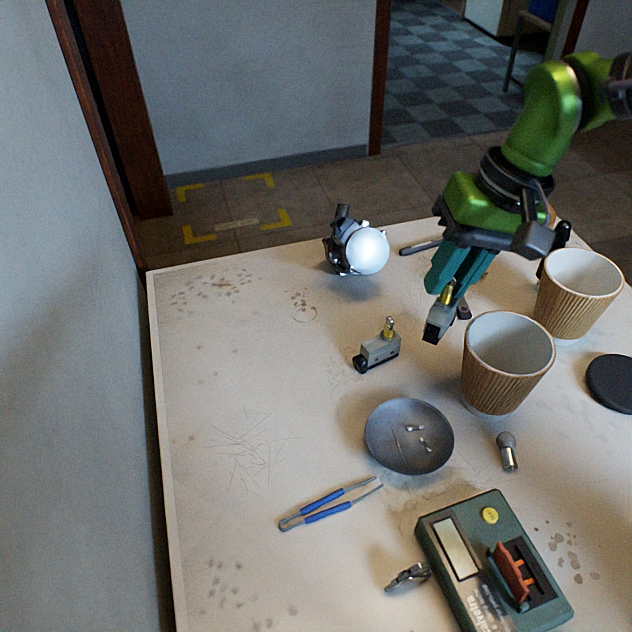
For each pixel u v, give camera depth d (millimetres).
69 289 454
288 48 2113
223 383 681
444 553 491
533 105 406
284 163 2474
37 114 464
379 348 668
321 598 497
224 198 2332
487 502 528
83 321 477
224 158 2380
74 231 514
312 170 2496
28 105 441
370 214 2229
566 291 639
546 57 2590
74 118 626
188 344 730
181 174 2362
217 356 714
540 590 465
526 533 508
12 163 372
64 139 551
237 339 736
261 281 821
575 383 673
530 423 632
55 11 594
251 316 767
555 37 2496
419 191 2354
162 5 1873
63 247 462
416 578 484
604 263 683
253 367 700
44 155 461
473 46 3712
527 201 421
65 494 337
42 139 465
